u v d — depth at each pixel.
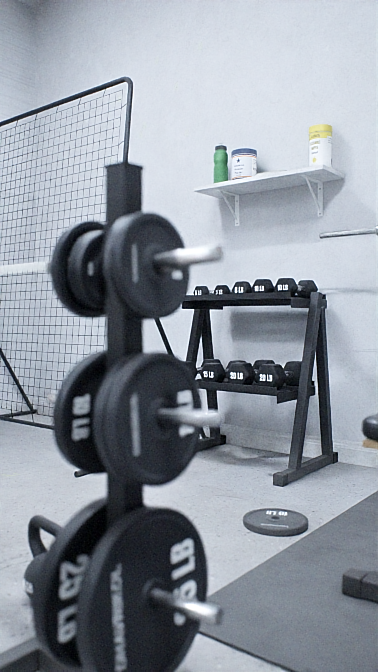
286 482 2.276
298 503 2.057
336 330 2.659
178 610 0.865
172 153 3.247
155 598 0.894
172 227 0.924
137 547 0.891
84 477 2.397
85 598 0.814
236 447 2.952
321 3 2.670
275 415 2.868
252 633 1.190
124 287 0.836
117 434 0.815
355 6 2.568
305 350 2.449
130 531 0.875
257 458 2.720
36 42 3.991
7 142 3.841
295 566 1.514
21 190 3.933
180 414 0.857
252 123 2.917
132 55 3.425
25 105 3.945
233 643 1.153
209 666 1.089
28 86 3.961
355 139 2.584
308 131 2.726
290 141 2.786
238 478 2.382
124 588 0.865
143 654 0.888
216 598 1.341
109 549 0.842
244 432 2.971
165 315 0.899
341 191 2.631
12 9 3.849
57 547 0.890
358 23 2.562
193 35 3.139
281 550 1.640
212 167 3.077
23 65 3.926
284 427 2.838
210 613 0.830
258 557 1.592
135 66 3.411
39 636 0.882
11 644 1.161
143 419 0.863
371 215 2.546
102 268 0.938
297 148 2.764
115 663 0.843
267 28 2.851
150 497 2.130
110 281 0.847
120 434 0.819
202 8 3.097
